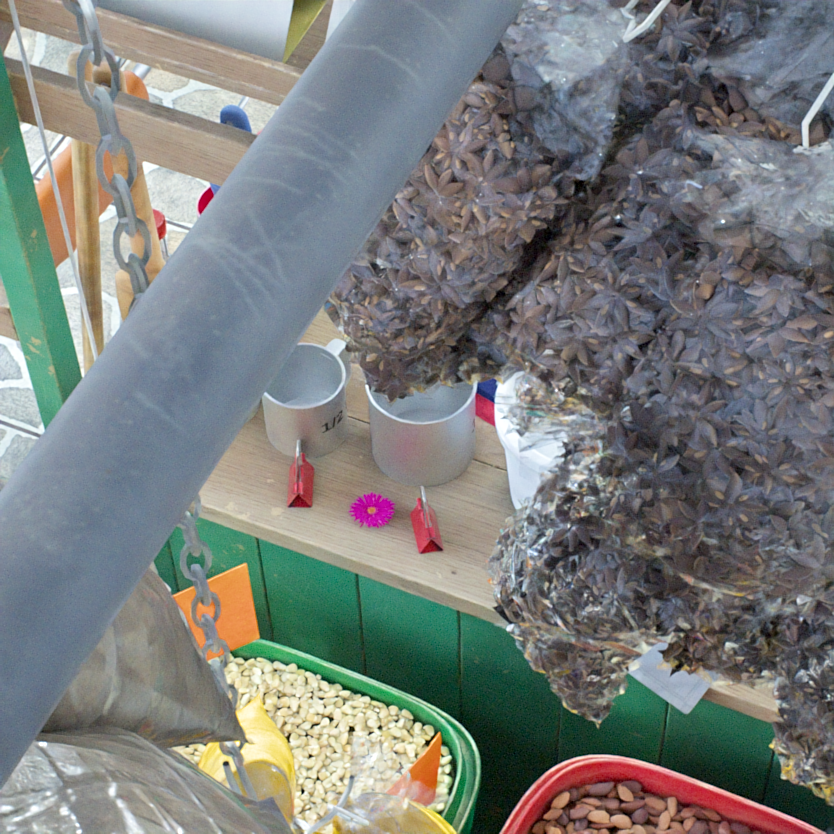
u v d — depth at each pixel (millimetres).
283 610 2604
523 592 961
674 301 819
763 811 2223
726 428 810
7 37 2050
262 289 361
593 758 2286
